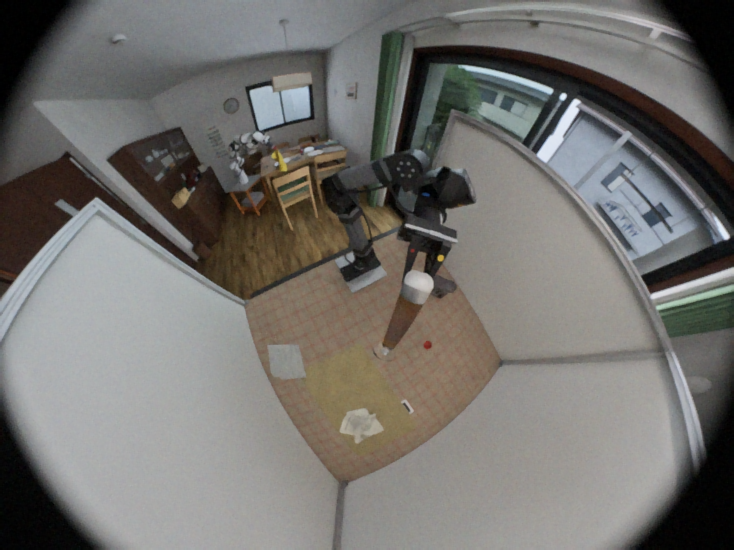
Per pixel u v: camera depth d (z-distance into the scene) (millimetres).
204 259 1462
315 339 569
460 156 411
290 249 1675
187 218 1038
